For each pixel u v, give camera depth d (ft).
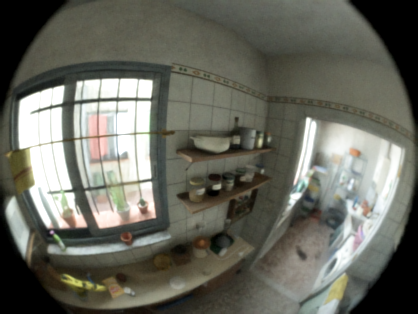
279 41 2.096
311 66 2.137
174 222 2.673
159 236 2.266
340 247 2.731
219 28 1.958
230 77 2.517
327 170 7.262
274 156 3.566
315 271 3.283
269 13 1.219
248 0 1.008
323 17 0.593
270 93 3.367
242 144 2.754
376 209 2.127
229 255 2.895
